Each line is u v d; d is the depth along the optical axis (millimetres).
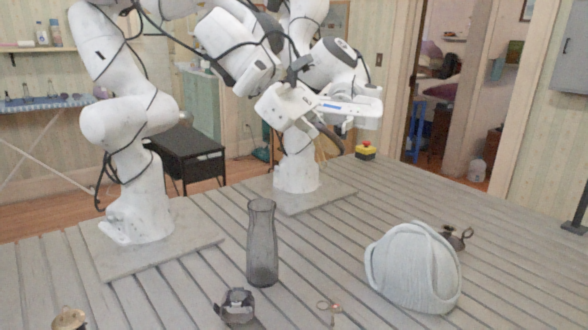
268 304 818
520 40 3496
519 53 3526
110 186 3428
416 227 841
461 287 833
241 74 697
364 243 1054
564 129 2089
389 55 2926
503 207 1286
